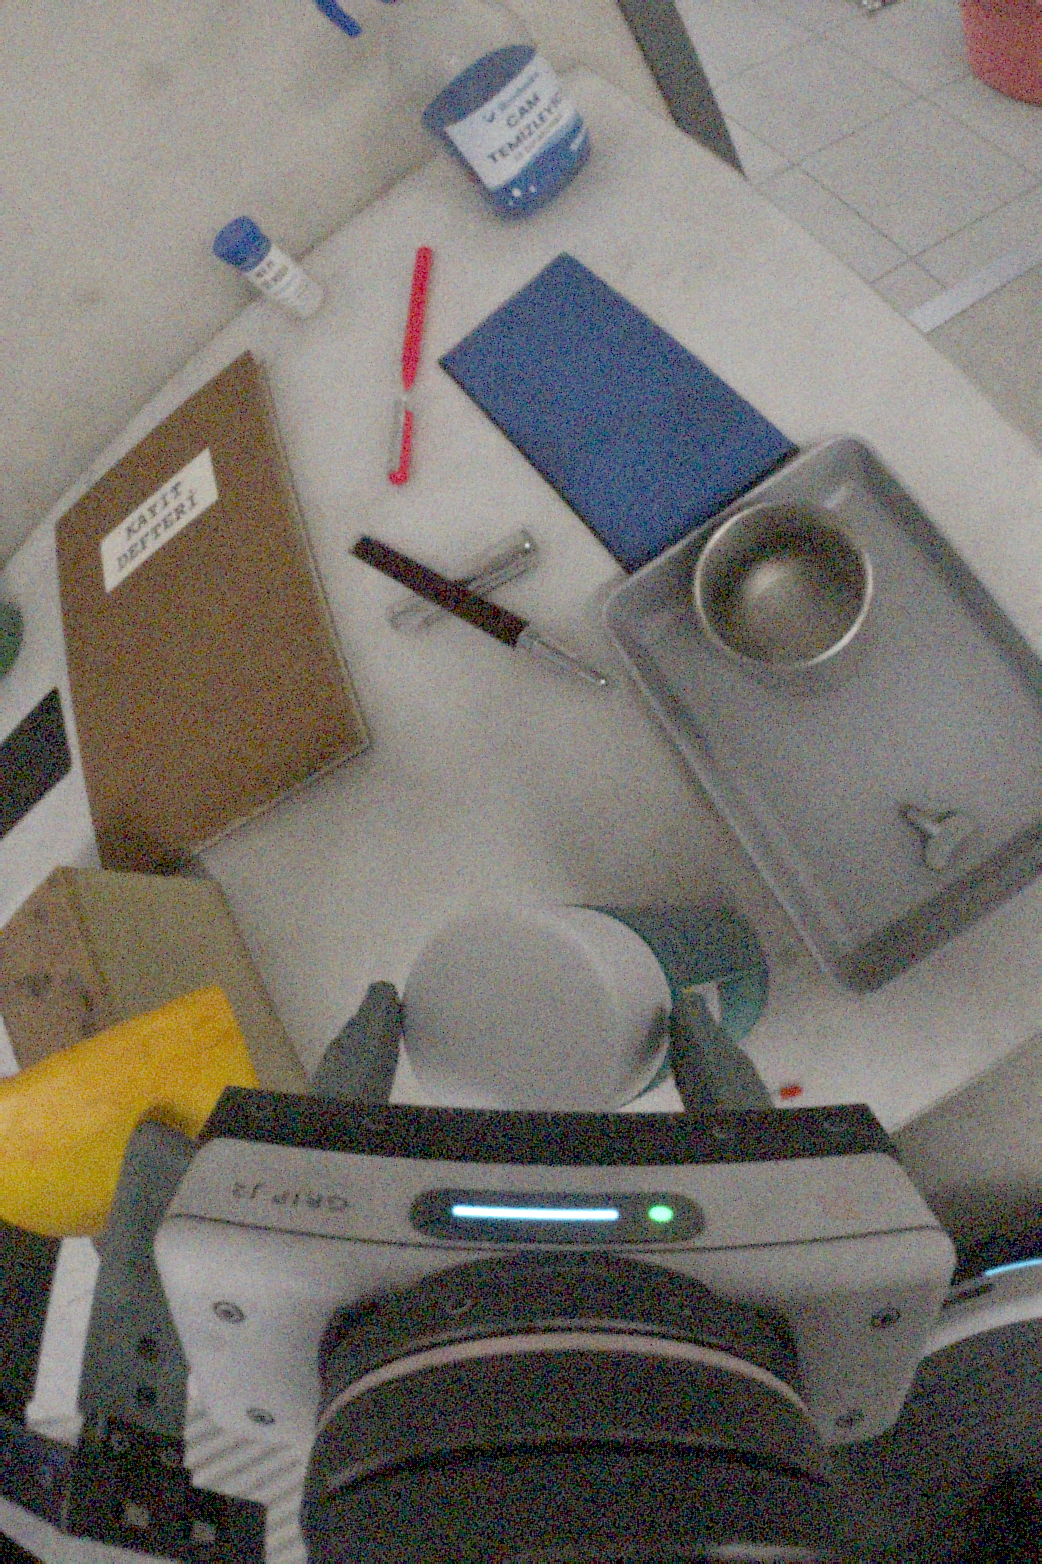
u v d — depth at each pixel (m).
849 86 1.333
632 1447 0.065
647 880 0.404
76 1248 0.480
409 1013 0.223
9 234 0.418
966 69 1.266
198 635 0.499
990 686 0.368
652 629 0.421
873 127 1.299
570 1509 0.053
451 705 0.453
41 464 0.592
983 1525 0.067
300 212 0.549
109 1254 0.139
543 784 0.428
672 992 0.245
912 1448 0.690
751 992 0.335
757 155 1.358
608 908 0.265
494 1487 0.056
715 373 0.439
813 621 0.393
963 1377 0.696
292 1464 0.896
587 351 0.467
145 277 0.519
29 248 0.437
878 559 0.394
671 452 0.438
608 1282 0.090
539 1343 0.079
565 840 0.420
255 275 0.497
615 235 0.482
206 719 0.484
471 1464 0.062
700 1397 0.073
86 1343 0.123
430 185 0.545
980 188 1.213
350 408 0.518
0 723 0.590
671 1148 0.135
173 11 0.354
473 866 0.432
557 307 0.480
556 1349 0.078
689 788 0.406
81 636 0.542
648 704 0.419
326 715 0.455
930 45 1.300
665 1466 0.063
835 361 0.422
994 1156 0.969
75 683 0.535
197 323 0.581
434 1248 0.103
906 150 1.269
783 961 0.378
